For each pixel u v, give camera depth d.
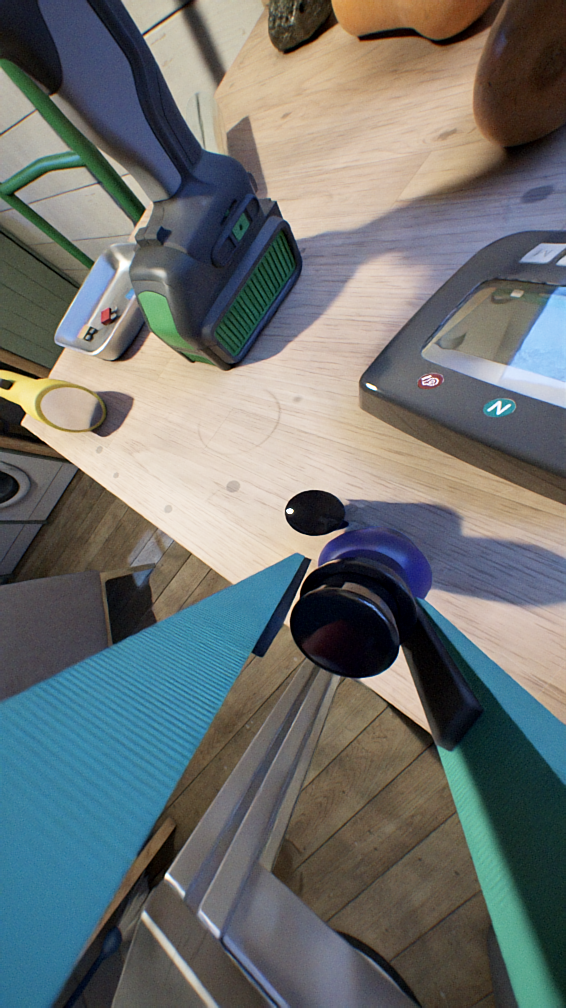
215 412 0.192
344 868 0.823
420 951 0.721
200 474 0.188
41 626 0.872
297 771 0.461
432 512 0.123
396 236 0.155
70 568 1.681
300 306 0.176
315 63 0.211
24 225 0.908
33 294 1.137
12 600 0.842
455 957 0.692
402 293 0.148
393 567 0.055
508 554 0.109
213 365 0.197
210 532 0.175
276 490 0.160
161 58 0.337
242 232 0.138
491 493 0.115
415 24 0.158
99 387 0.264
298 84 0.216
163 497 0.199
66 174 0.598
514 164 0.134
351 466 0.143
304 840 0.882
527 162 0.132
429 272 0.143
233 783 0.204
